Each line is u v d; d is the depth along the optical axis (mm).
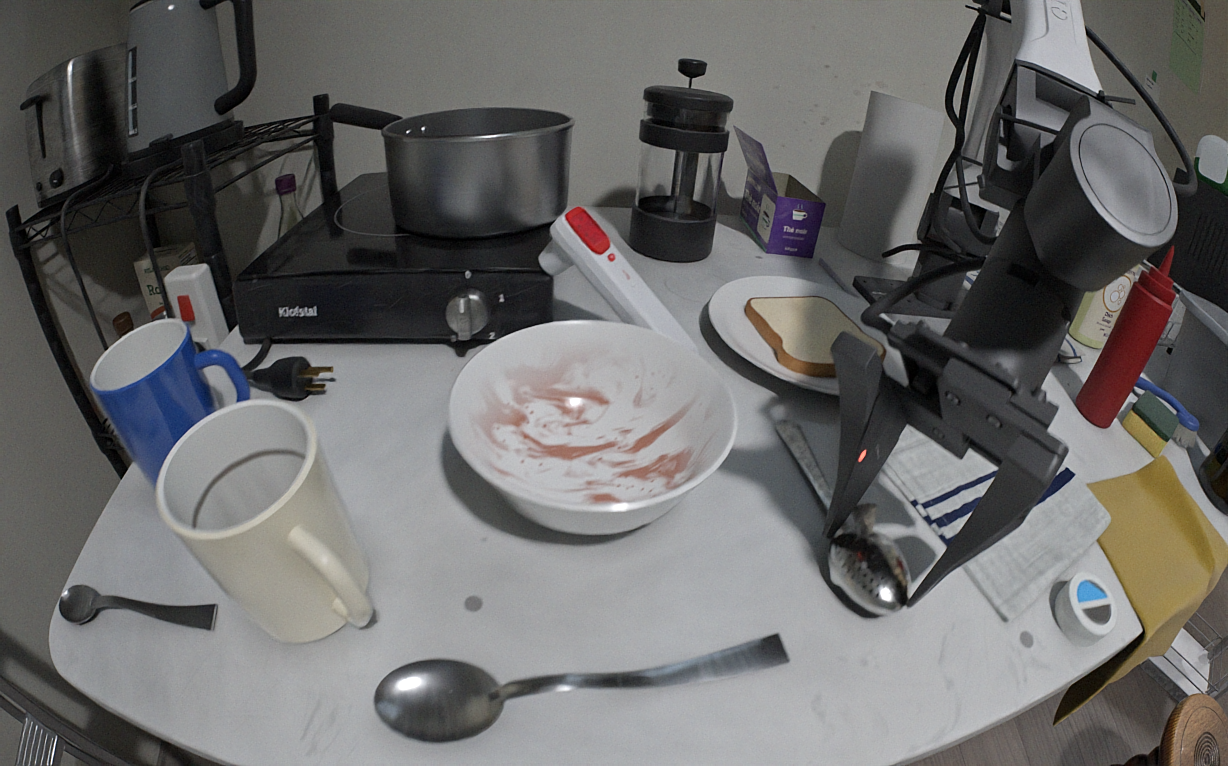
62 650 127
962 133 350
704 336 442
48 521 400
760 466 319
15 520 323
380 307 372
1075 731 643
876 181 599
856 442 227
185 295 370
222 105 407
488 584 237
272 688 168
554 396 323
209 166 364
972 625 221
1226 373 322
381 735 165
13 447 340
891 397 228
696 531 275
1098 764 548
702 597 241
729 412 261
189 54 341
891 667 206
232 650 176
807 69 642
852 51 621
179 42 323
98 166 360
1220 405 335
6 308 323
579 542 263
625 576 248
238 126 452
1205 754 222
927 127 530
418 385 357
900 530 279
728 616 232
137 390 191
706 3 580
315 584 177
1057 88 182
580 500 277
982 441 186
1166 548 242
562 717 185
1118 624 201
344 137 645
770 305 460
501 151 372
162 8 284
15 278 336
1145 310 306
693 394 297
